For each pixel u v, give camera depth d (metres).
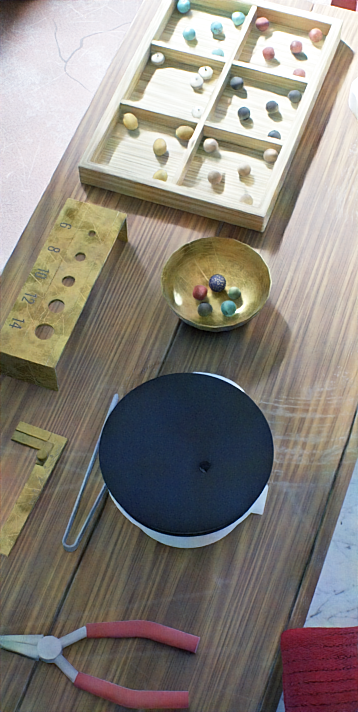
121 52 1.166
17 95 2.211
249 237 1.059
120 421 0.874
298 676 0.835
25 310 0.980
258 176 1.085
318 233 1.061
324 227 1.064
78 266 1.001
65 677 0.868
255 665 0.873
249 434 0.868
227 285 1.028
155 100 1.128
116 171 1.066
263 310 1.022
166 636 0.872
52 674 0.869
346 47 1.170
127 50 1.167
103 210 1.029
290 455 0.956
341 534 0.921
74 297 0.986
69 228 1.020
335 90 1.143
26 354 0.960
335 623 0.887
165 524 0.840
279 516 0.930
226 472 0.856
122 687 0.855
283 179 1.083
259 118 1.118
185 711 0.857
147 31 1.149
